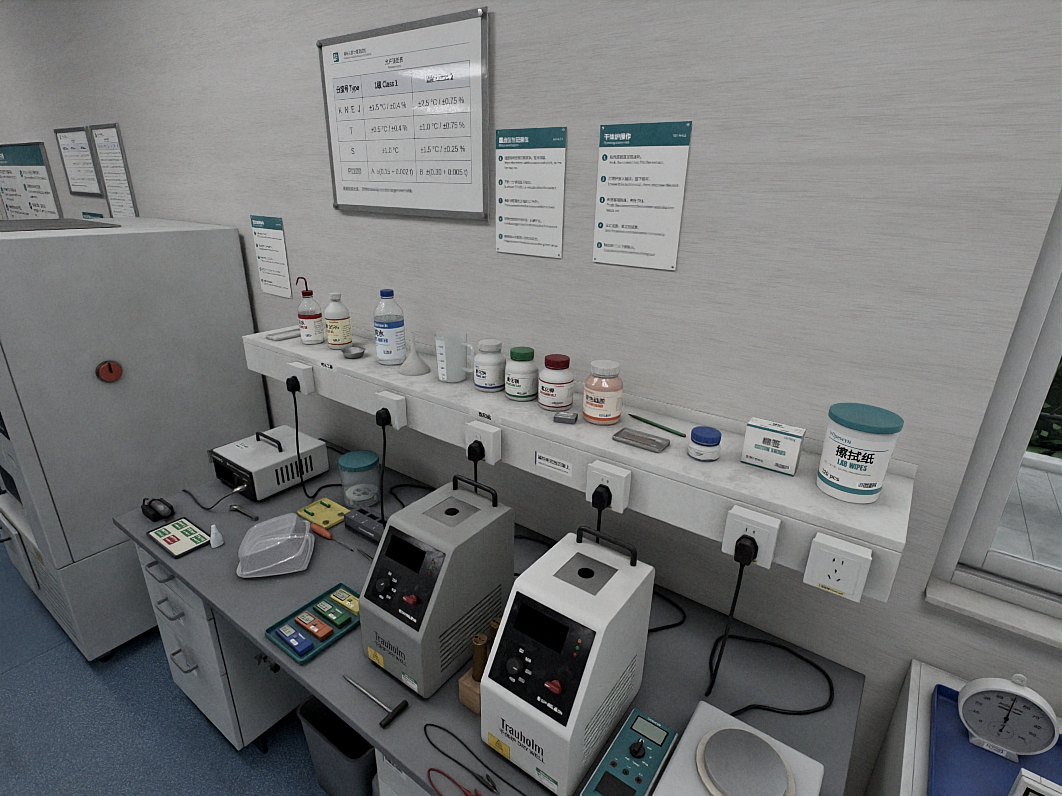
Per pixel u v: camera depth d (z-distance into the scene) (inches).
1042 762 37.00
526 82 51.47
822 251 41.30
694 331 48.78
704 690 46.51
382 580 44.41
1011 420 40.06
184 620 67.14
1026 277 35.11
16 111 129.10
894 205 38.00
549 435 48.37
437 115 57.70
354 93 63.72
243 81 76.16
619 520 59.54
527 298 58.37
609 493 44.23
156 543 63.48
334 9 62.76
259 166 79.53
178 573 58.81
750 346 46.32
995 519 42.32
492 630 44.62
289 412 94.35
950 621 43.31
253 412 94.68
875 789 45.42
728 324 46.88
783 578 50.43
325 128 69.19
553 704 35.87
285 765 71.58
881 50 36.12
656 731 41.07
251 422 94.79
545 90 50.59
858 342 41.60
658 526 56.81
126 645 89.28
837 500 38.61
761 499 38.69
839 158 39.08
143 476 82.75
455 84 55.32
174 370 82.94
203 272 83.16
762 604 52.40
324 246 75.97
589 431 48.56
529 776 39.42
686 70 43.24
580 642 36.01
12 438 69.37
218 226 86.27
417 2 56.00
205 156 87.13
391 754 40.79
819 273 41.82
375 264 70.89
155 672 84.55
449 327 66.31
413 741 41.69
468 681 44.02
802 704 45.45
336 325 69.00
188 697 80.61
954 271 37.12
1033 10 31.74
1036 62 32.24
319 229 75.56
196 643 66.91
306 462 75.88
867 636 47.44
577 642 36.16
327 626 51.31
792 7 38.22
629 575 40.26
